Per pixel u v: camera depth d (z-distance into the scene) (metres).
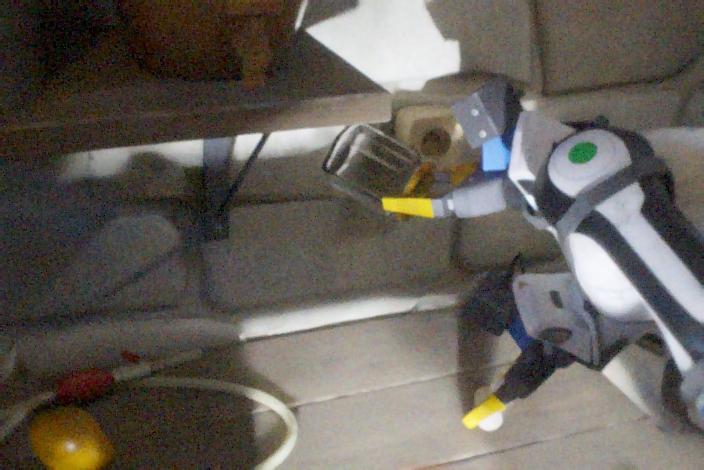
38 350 1.284
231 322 1.380
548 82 1.412
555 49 1.392
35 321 1.279
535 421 1.255
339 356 1.359
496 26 1.346
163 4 0.967
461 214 1.085
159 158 1.249
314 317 1.425
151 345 1.338
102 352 1.317
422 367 1.345
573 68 1.414
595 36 1.408
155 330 1.334
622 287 0.937
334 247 1.388
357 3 1.264
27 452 1.164
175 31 0.981
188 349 1.360
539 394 1.305
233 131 0.966
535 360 1.167
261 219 1.333
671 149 0.979
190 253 1.321
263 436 1.207
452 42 1.331
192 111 0.946
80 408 1.238
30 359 1.286
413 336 1.409
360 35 1.282
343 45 1.279
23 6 0.923
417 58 1.321
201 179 1.278
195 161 1.267
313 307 1.418
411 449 1.198
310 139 1.311
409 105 1.346
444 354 1.374
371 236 1.402
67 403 1.246
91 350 1.310
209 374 1.311
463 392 1.301
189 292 1.341
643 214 0.850
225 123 0.960
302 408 1.258
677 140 0.982
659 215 0.846
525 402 1.288
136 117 0.928
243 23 0.975
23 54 0.934
